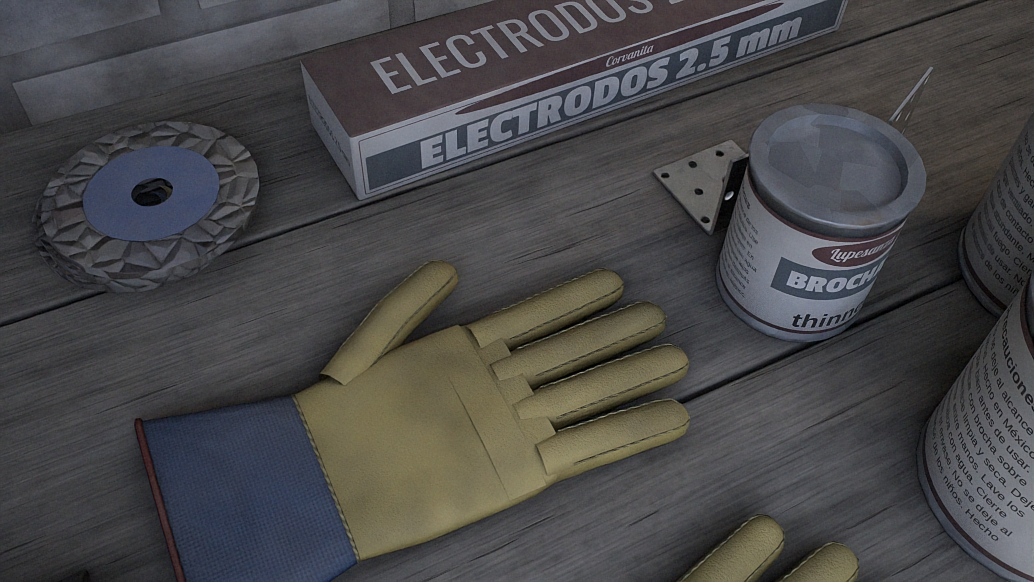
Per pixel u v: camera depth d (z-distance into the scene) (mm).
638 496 442
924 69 646
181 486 414
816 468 454
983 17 685
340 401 445
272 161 569
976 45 664
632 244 538
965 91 633
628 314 482
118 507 429
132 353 481
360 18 759
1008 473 387
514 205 554
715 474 450
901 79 638
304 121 592
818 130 473
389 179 550
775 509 440
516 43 567
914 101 556
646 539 429
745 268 483
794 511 440
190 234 506
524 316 478
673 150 587
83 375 472
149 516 427
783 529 419
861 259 450
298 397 450
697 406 473
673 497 442
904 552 430
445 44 564
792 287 468
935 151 595
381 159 535
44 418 456
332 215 548
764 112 612
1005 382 377
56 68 675
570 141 589
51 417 457
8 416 456
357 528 408
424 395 449
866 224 427
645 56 585
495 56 559
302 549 402
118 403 463
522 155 580
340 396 447
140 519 426
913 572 424
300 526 408
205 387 470
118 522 425
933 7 690
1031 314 361
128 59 692
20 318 495
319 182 560
